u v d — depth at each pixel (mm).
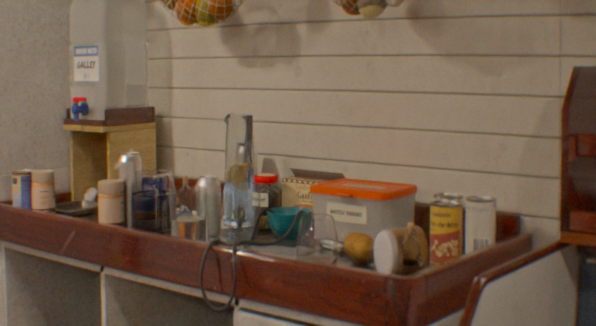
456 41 2238
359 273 1768
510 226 2154
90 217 2709
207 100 2829
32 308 2760
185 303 2581
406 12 2330
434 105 2293
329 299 1818
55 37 2857
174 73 2921
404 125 2356
